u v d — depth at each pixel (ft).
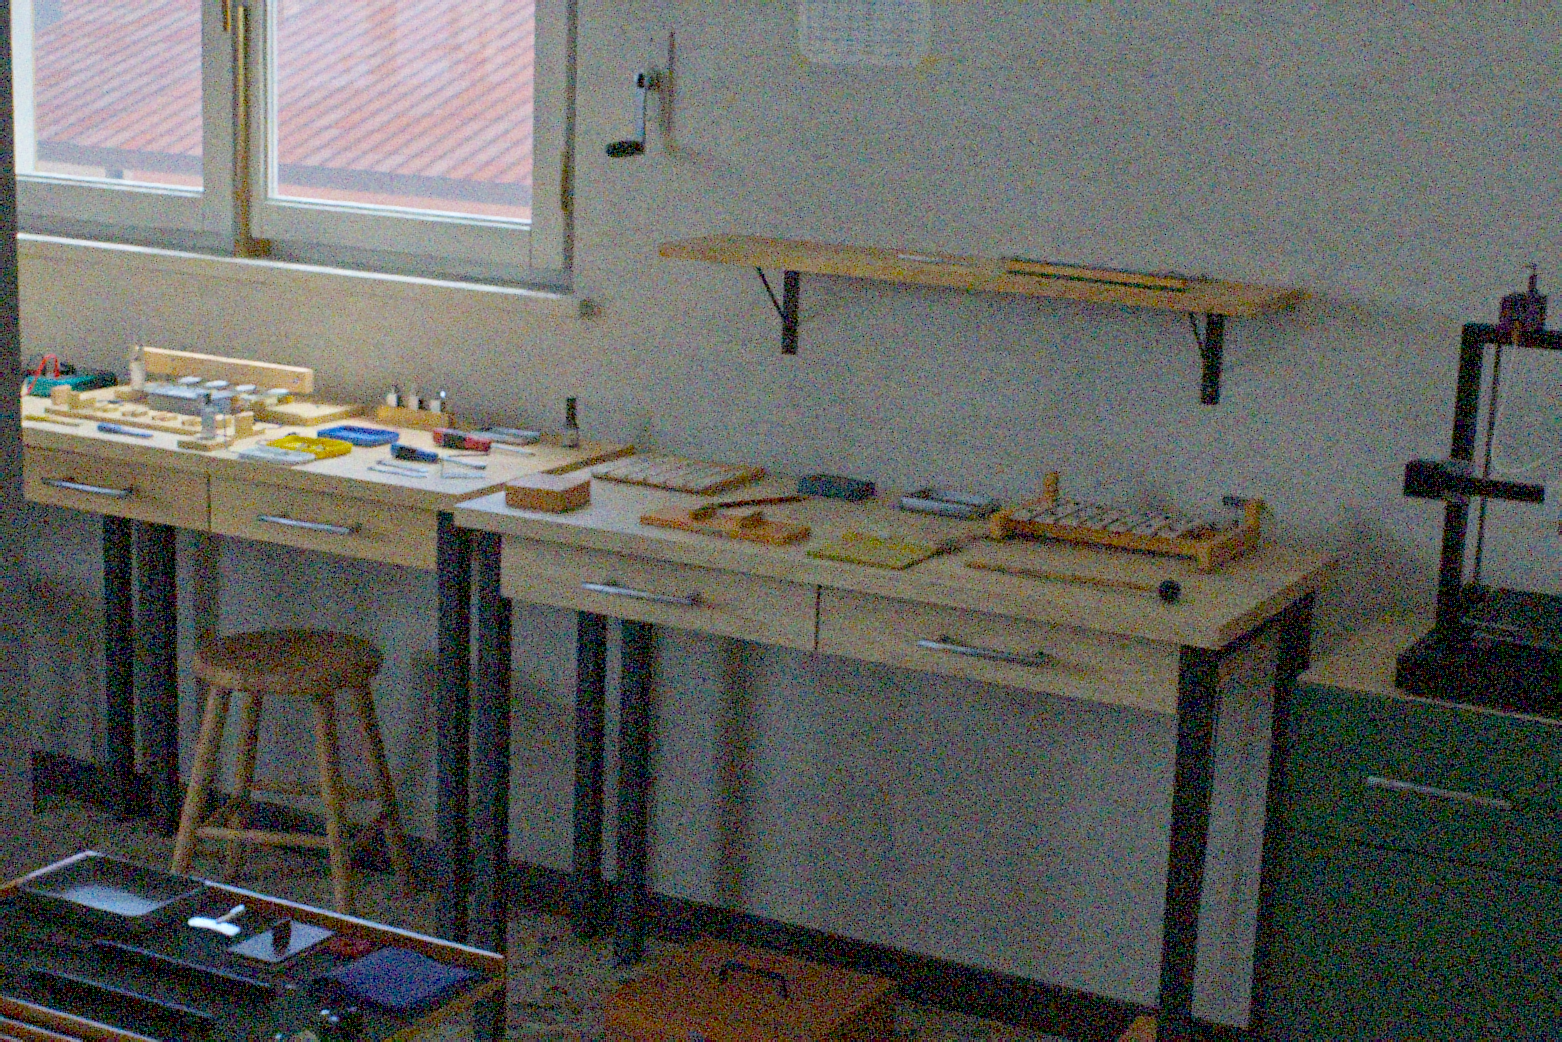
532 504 11.844
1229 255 11.775
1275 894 11.724
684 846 13.744
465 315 13.825
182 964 7.579
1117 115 11.913
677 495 12.237
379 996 7.467
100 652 15.498
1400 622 11.450
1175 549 11.296
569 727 13.965
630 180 13.200
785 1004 12.329
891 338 12.654
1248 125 11.630
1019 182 12.198
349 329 14.206
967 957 13.046
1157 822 12.426
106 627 15.149
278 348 14.463
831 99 12.586
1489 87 11.103
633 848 13.358
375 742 14.000
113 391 14.391
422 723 14.436
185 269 14.533
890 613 10.991
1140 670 10.493
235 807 14.135
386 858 14.673
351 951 7.795
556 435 13.598
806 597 11.172
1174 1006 10.674
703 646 13.473
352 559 14.471
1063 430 12.308
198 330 14.714
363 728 13.963
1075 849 12.657
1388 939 10.433
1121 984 12.664
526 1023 12.753
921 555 11.156
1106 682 10.573
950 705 12.847
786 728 13.319
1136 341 12.058
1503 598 10.686
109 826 15.306
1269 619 10.971
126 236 15.171
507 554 11.881
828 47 12.543
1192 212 11.823
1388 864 10.379
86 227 15.305
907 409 12.679
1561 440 11.214
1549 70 10.974
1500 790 10.111
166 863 14.739
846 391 12.821
